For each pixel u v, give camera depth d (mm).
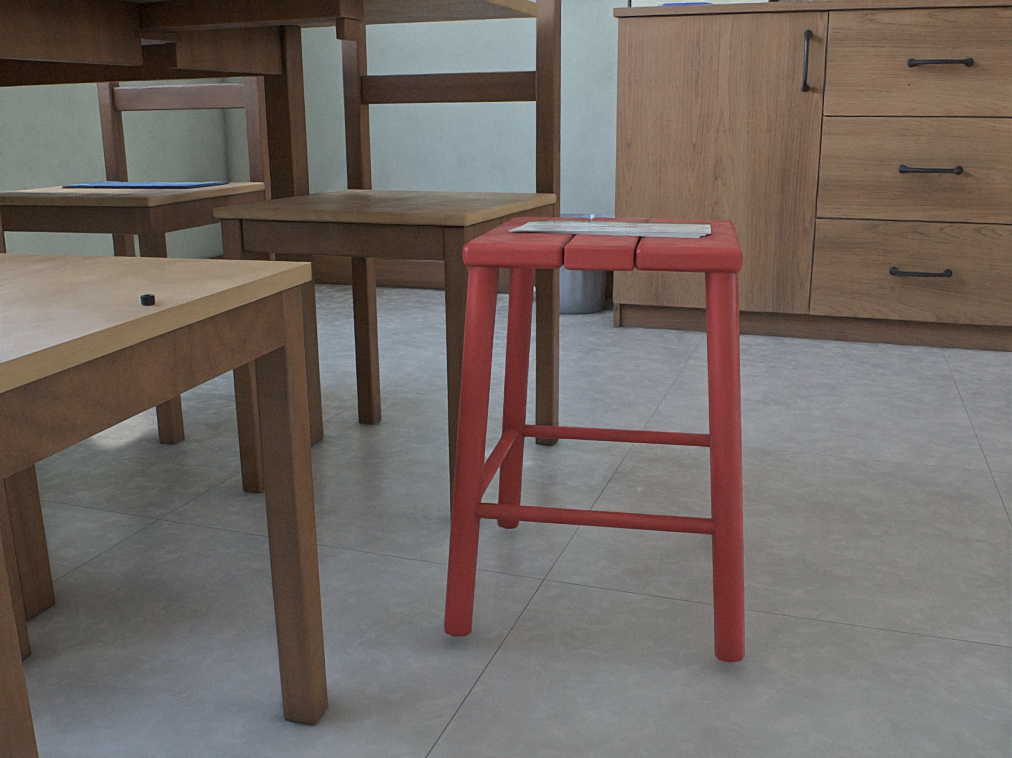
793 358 2339
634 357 2361
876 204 2377
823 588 1197
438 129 3185
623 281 2642
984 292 2344
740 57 2398
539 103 1582
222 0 1199
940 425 1822
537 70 1569
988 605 1147
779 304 2518
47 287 741
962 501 1461
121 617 1139
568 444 1738
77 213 1690
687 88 2459
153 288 730
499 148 3132
